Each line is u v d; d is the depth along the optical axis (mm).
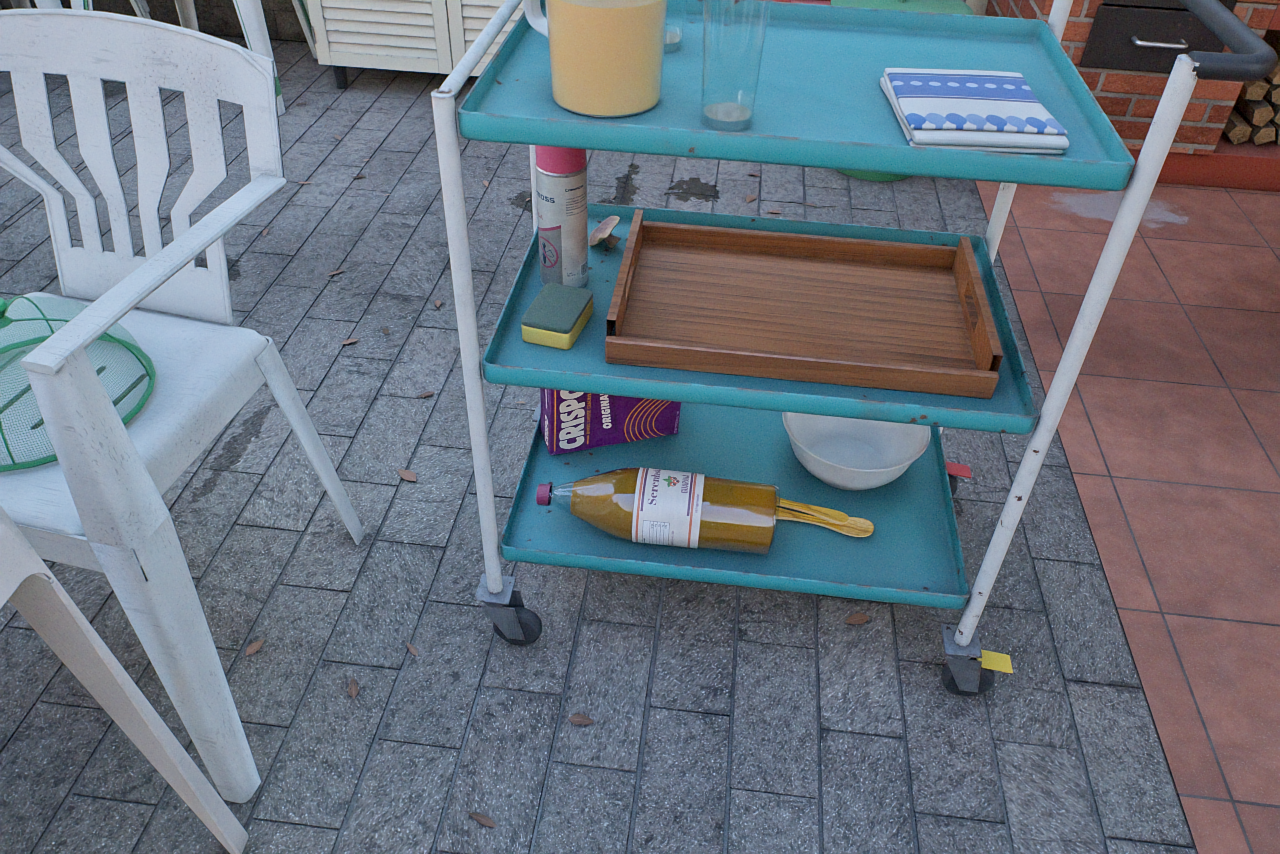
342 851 1197
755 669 1425
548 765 1299
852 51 1153
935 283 1312
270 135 1177
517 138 923
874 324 1230
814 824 1244
